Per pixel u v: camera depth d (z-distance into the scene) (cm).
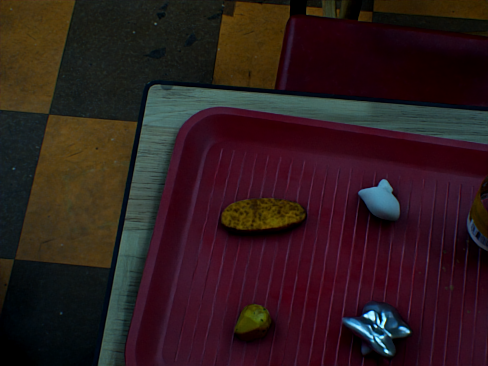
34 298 172.5
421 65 137.8
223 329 90.2
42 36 198.7
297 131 98.5
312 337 89.7
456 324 90.1
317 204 96.0
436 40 139.7
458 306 90.9
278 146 99.1
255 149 99.0
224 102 102.0
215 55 195.9
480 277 92.2
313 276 92.5
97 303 171.9
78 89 192.6
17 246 177.2
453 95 135.4
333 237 94.4
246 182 97.3
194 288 92.2
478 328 89.9
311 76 137.2
